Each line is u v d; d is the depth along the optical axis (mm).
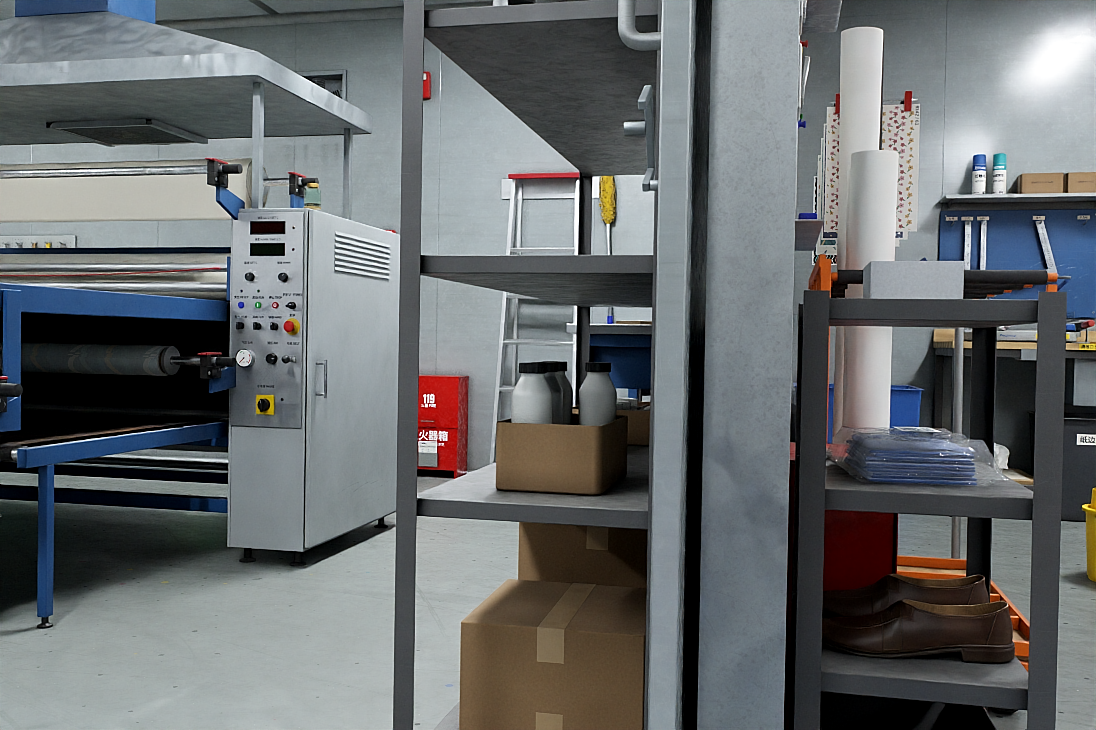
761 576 1272
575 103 2153
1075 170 5399
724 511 1281
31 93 3885
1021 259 5451
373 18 6283
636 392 4276
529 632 1777
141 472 4657
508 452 1752
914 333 5594
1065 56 5402
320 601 3152
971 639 1489
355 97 6319
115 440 3087
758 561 1273
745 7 1267
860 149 2952
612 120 2311
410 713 1660
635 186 5931
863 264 2328
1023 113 5453
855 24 5641
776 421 1265
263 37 6455
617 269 1586
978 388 1819
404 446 1656
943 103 5543
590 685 1756
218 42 3651
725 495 1281
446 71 6183
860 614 1684
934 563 3069
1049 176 5268
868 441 1507
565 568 2226
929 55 5556
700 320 1462
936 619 1501
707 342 1283
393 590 3307
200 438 3540
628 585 2190
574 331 3170
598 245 5986
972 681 1404
